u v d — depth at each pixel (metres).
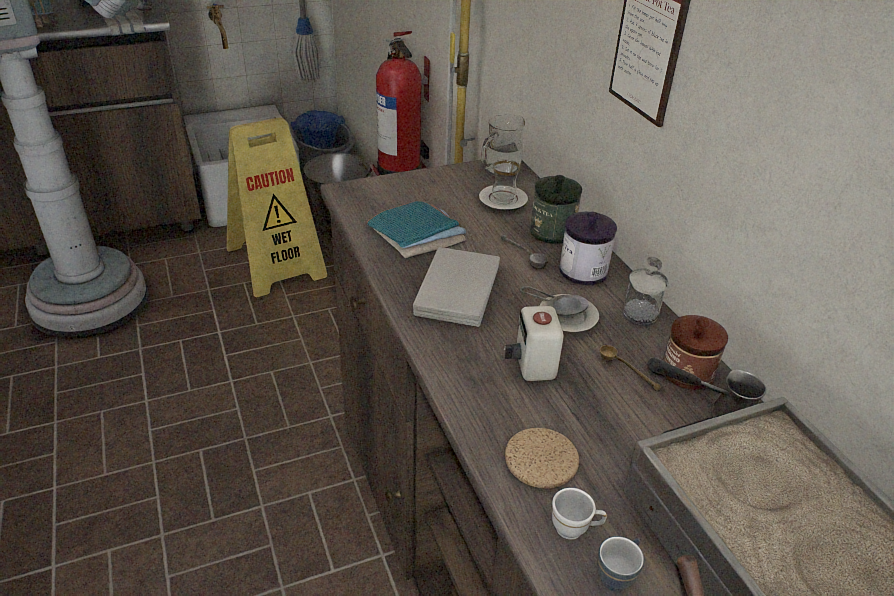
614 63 1.439
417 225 1.571
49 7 2.679
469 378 1.256
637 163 1.454
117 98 2.710
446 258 1.479
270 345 2.650
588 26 1.516
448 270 1.447
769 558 0.880
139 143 2.833
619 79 1.434
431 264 1.462
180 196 3.016
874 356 1.031
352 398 2.027
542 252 1.561
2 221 2.811
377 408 1.738
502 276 1.489
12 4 2.109
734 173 1.212
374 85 3.029
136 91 2.721
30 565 1.946
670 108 1.328
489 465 1.111
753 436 1.031
